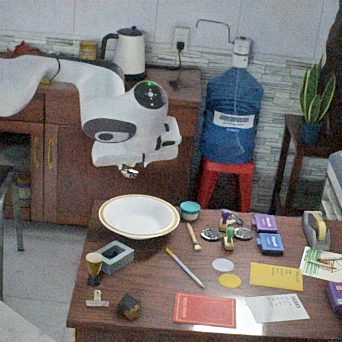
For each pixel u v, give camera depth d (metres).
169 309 1.623
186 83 3.000
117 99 1.300
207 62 3.201
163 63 3.206
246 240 1.944
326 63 3.035
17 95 1.171
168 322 1.578
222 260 1.838
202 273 1.776
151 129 1.342
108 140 1.338
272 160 3.448
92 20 3.109
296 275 1.802
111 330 1.560
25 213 3.097
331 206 2.549
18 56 1.241
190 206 2.023
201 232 1.948
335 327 1.614
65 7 3.079
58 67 1.288
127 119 1.307
